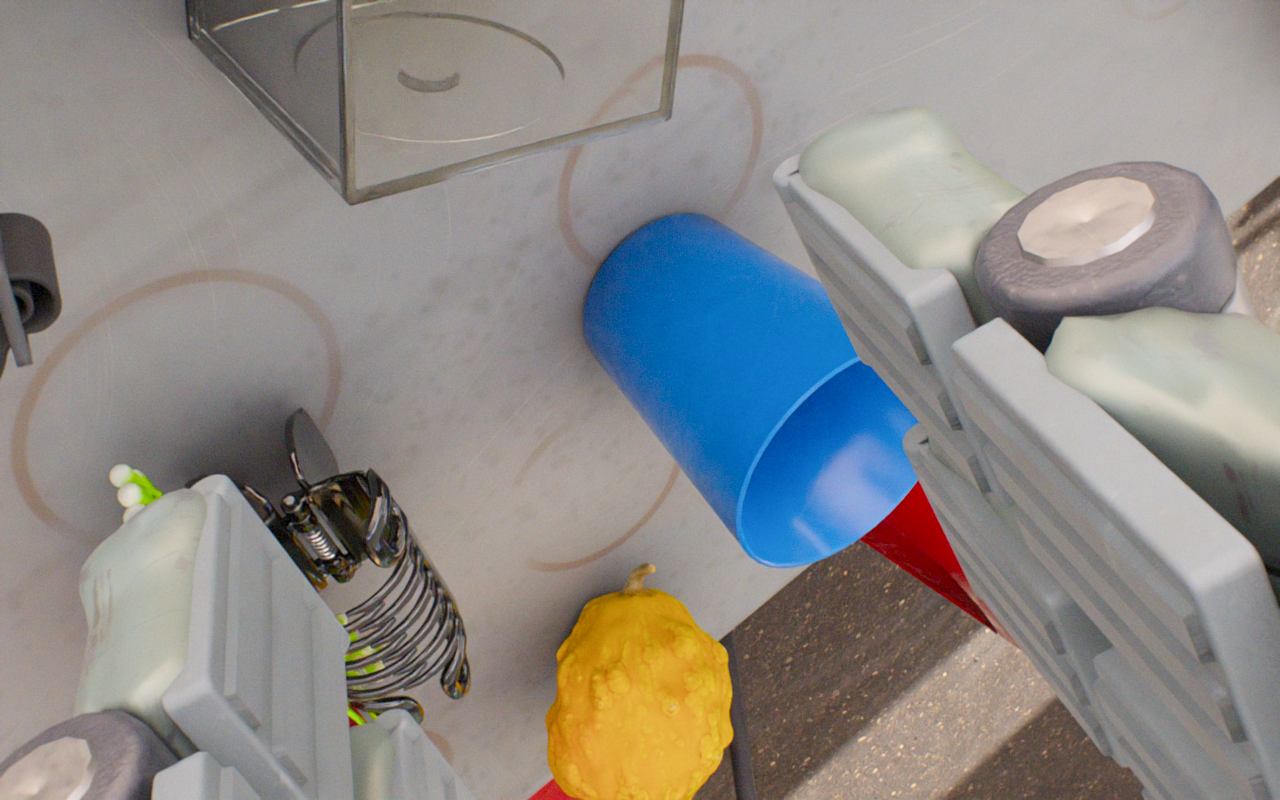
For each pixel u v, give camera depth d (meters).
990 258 0.103
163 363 0.411
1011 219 0.105
